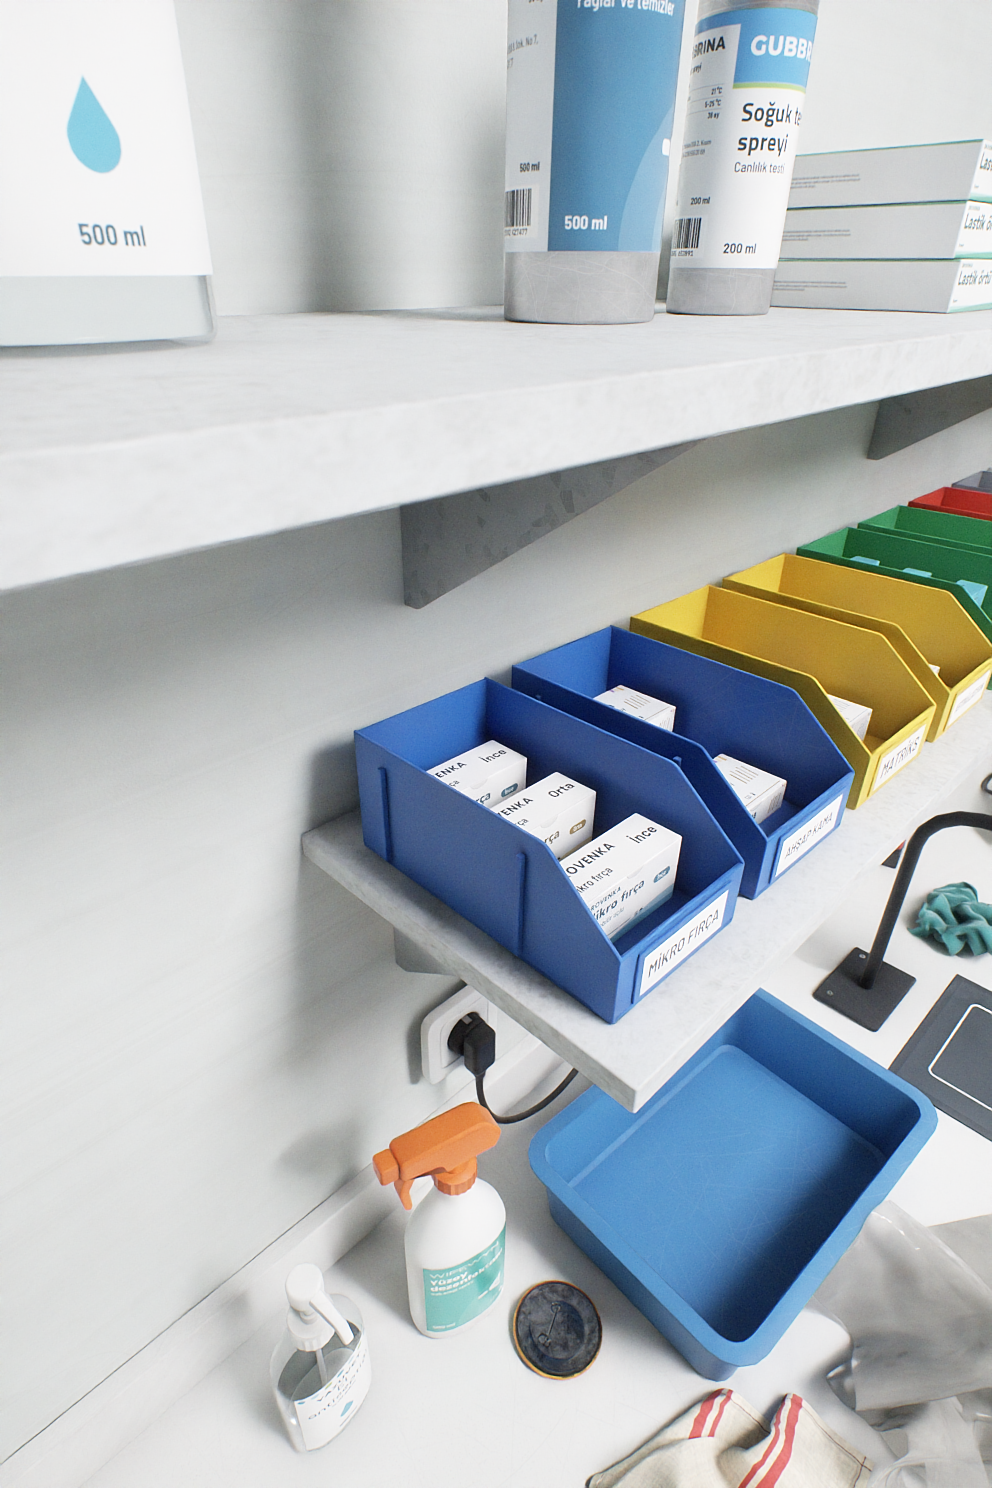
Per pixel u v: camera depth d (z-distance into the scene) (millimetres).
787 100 347
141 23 192
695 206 372
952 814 856
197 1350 640
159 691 425
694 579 758
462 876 447
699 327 315
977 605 697
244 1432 631
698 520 725
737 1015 919
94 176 194
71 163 190
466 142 428
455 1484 605
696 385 198
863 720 610
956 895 1134
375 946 634
